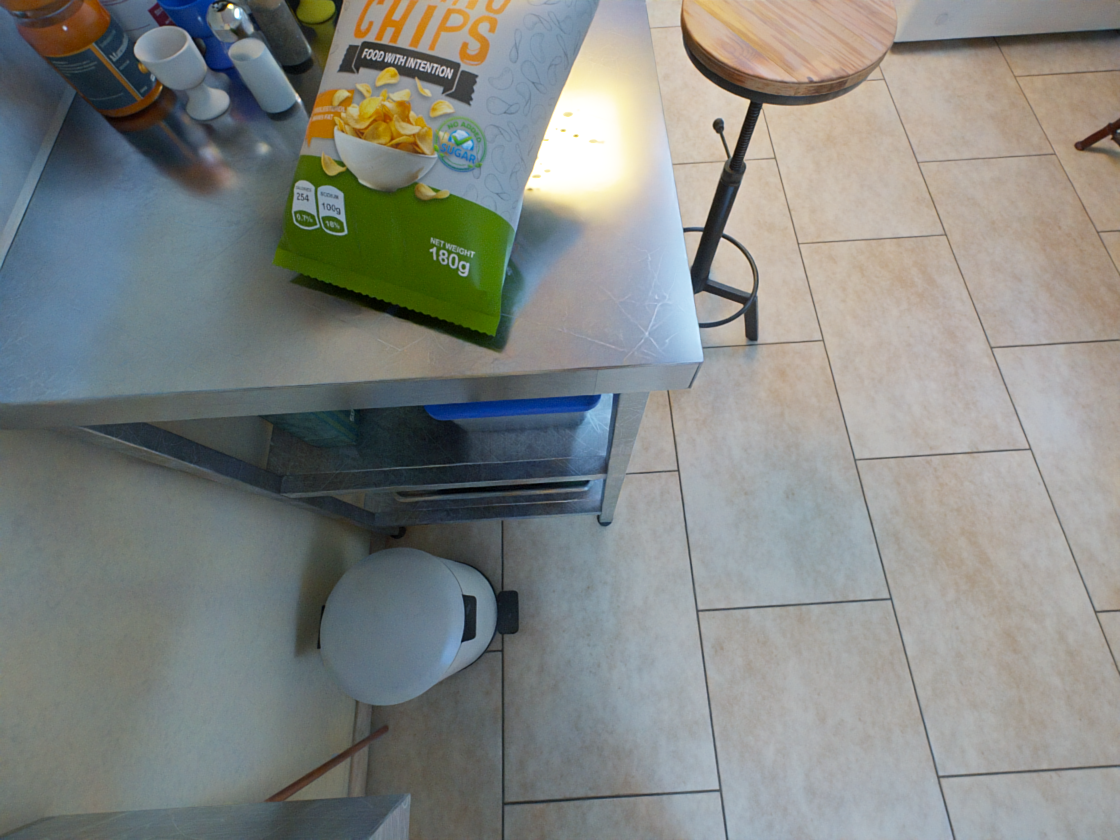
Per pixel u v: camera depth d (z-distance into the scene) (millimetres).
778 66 647
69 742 469
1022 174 1592
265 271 419
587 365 382
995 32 1743
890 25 671
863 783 1030
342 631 799
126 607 535
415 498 1047
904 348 1382
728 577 1178
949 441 1285
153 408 405
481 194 343
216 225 437
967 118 1683
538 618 1155
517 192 367
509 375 385
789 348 1389
